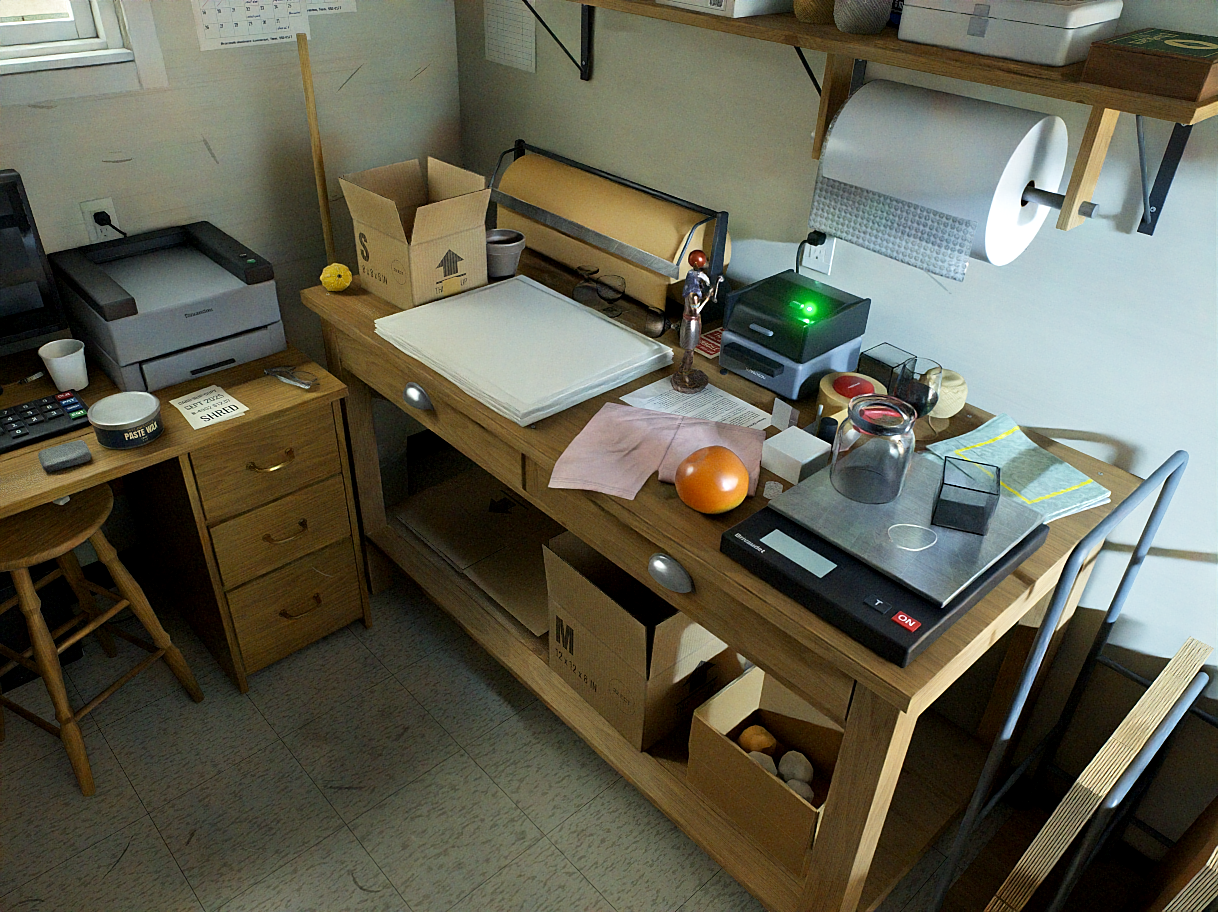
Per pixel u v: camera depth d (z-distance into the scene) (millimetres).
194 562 2149
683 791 1842
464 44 2591
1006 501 1432
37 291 1997
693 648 1864
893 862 1728
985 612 1309
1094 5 1283
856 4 1487
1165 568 1649
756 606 1333
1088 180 1348
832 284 1961
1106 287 1553
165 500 2141
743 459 1611
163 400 2005
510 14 2399
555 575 1916
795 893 1670
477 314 1993
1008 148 1340
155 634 2116
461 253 2075
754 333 1793
